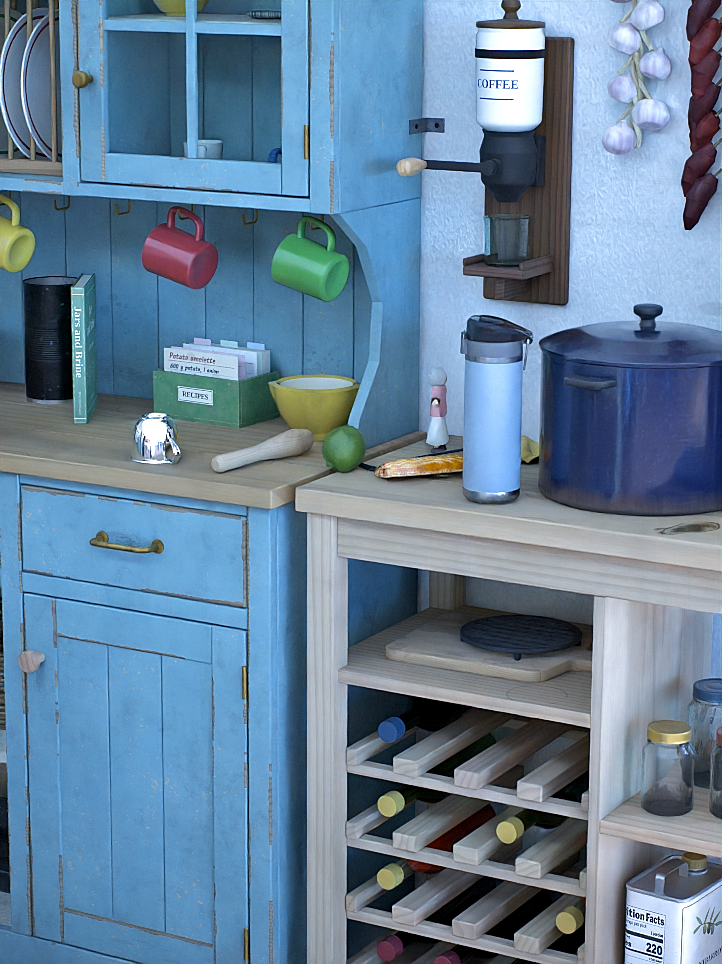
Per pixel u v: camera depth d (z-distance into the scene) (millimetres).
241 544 3541
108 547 3615
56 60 3903
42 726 3795
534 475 3570
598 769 3364
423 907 3608
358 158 3609
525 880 3492
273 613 3547
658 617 3482
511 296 3680
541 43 3572
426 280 3832
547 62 3637
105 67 3723
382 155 3671
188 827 3696
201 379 3909
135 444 3641
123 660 3697
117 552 3657
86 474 3633
